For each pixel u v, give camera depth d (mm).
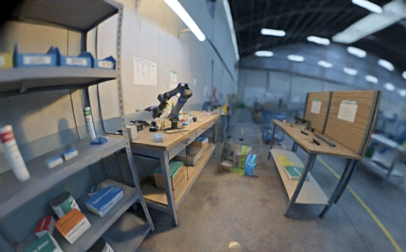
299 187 1120
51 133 526
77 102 675
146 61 1278
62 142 610
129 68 1079
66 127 627
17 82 207
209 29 3100
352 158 839
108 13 450
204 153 2291
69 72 331
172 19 1474
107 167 1032
